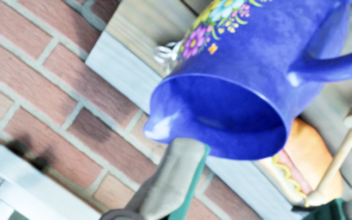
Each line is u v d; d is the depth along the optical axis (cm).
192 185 6.1
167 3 20.3
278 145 12.6
